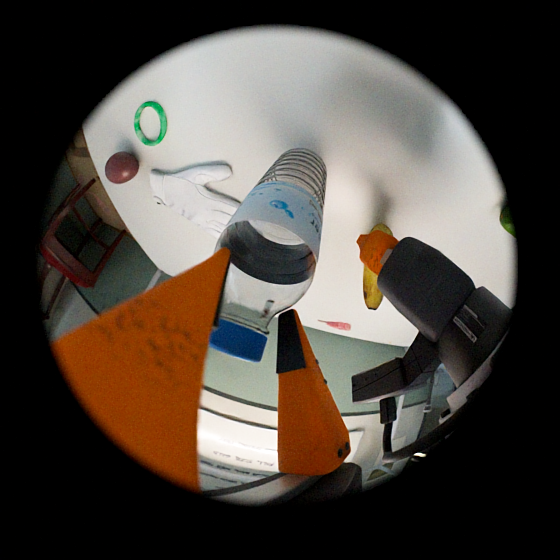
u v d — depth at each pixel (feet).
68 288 1.547
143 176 0.655
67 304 1.392
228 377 1.885
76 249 1.824
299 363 0.193
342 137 0.364
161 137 0.423
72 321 1.318
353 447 1.354
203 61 0.177
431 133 0.211
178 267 1.742
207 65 0.195
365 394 0.232
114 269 2.191
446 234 0.453
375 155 0.371
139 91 0.212
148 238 1.337
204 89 0.279
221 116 0.376
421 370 0.168
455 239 0.440
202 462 0.958
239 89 0.286
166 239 1.231
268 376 1.998
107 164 0.396
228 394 1.751
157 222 1.038
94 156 0.476
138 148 0.486
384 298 1.050
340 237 0.720
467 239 0.396
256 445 1.338
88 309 1.626
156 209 0.901
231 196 0.690
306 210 0.250
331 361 2.246
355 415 1.755
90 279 1.613
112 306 1.867
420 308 0.170
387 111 0.236
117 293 2.009
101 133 0.334
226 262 0.172
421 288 0.170
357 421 1.691
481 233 0.320
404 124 0.242
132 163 0.486
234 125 0.404
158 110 0.309
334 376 2.118
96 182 1.250
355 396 0.252
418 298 0.172
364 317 1.451
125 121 0.328
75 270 1.231
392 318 1.315
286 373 0.196
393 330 1.608
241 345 0.173
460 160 0.205
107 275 2.085
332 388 2.009
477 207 0.267
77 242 1.820
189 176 0.576
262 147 0.465
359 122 0.304
